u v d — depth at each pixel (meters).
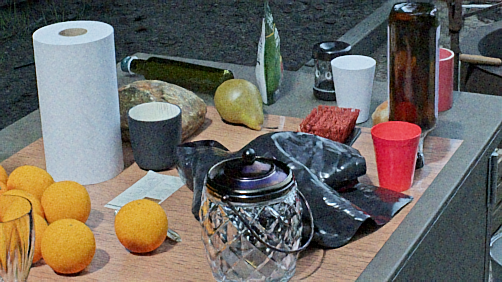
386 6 5.744
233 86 1.970
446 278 1.908
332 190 1.600
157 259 1.528
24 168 1.642
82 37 1.716
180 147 1.739
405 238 1.580
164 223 1.529
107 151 1.762
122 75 2.254
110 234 1.599
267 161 1.466
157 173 1.799
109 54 1.733
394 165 1.701
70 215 1.573
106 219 1.644
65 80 1.702
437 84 1.752
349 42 5.189
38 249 1.488
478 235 2.093
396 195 1.685
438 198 1.701
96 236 1.593
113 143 1.771
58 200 1.570
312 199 1.592
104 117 1.744
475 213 2.049
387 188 1.723
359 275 1.482
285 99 2.112
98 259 1.528
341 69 1.951
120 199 1.707
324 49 2.078
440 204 1.682
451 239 1.907
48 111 1.732
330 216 1.578
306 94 2.136
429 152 1.864
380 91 2.145
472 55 3.860
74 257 1.456
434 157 1.844
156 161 1.789
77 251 1.456
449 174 1.782
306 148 1.714
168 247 1.561
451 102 2.053
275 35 2.090
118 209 1.659
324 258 1.527
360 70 1.947
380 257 1.529
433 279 1.829
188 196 1.717
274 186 1.412
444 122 1.991
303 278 1.476
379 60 5.299
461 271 2.003
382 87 2.166
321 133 1.862
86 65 1.702
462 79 4.015
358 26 5.423
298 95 2.131
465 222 1.986
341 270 1.495
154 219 1.516
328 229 1.578
